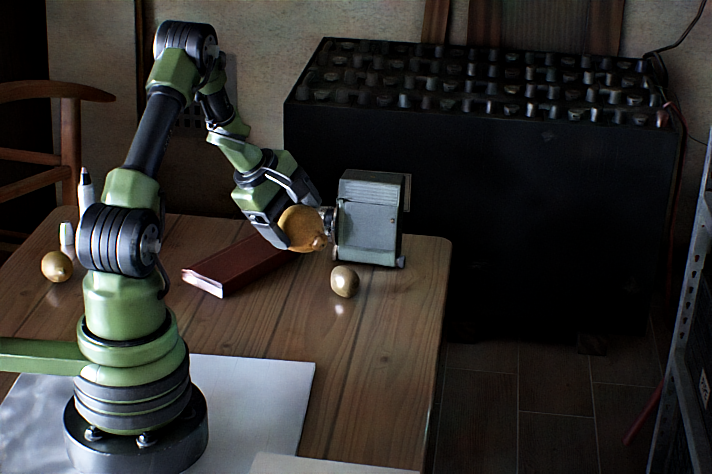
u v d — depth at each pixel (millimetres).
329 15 3299
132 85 3329
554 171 2698
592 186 2701
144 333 1181
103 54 3307
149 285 1171
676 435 2304
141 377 1181
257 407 1361
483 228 2800
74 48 3314
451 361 2872
